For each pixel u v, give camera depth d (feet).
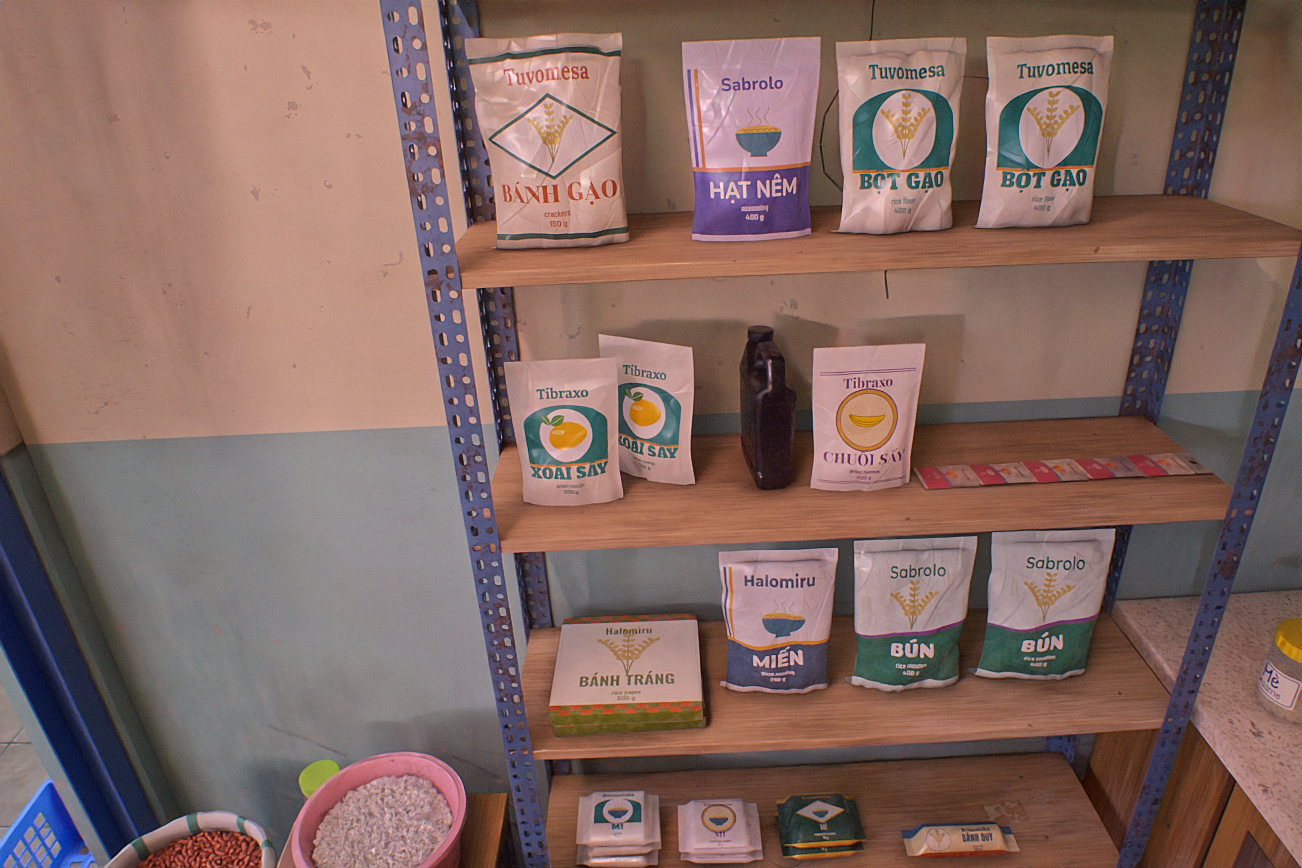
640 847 4.576
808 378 4.135
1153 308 3.966
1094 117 3.014
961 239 3.069
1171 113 3.601
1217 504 3.412
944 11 3.422
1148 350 4.060
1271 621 4.480
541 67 2.917
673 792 5.106
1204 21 3.414
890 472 3.612
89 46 3.429
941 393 4.178
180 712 5.052
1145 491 3.534
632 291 3.933
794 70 2.976
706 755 5.239
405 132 2.713
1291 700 3.772
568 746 3.943
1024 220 3.170
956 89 3.002
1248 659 4.226
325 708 5.041
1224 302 3.983
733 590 3.955
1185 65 3.514
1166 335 3.971
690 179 3.713
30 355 4.029
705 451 4.056
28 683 4.536
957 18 3.434
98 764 4.974
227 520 4.453
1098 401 4.206
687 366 3.525
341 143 3.624
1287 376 3.124
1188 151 3.647
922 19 3.435
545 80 2.922
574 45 2.927
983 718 3.977
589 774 5.261
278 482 4.355
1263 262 3.897
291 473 4.333
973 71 3.525
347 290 3.913
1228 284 3.943
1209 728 3.871
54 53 3.437
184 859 4.562
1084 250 2.913
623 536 3.410
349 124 3.591
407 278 3.892
